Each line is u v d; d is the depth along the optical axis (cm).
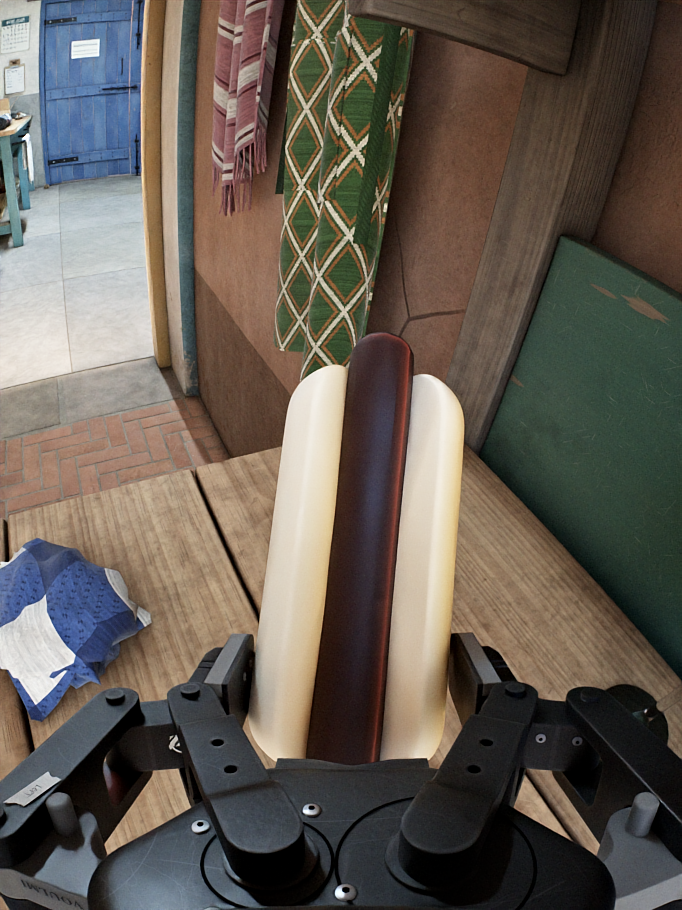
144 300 235.2
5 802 6.6
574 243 30.1
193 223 135.6
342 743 12.9
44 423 157.8
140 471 147.0
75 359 189.2
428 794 6.8
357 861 6.3
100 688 24.1
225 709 12.2
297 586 14.7
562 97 25.2
